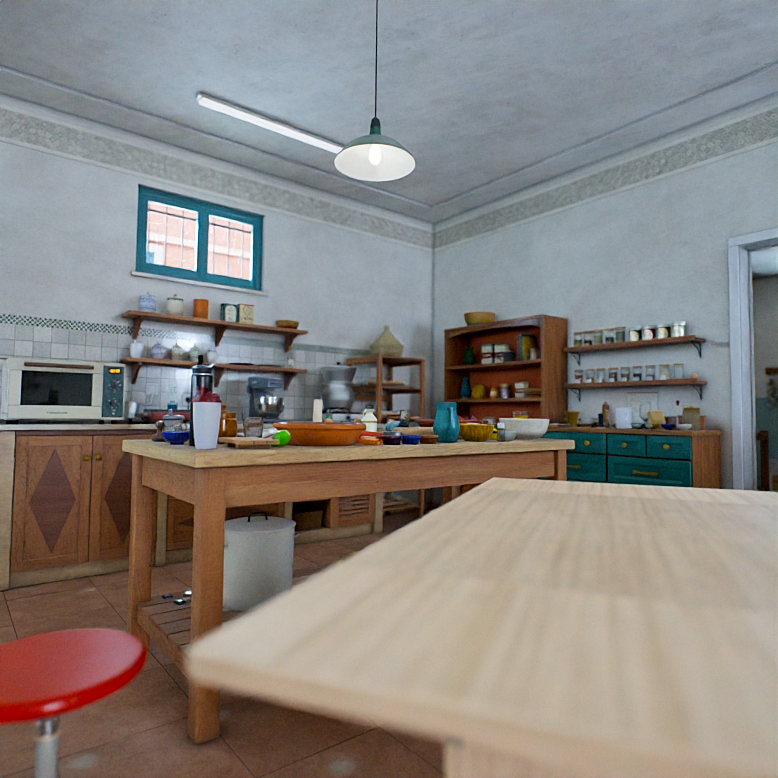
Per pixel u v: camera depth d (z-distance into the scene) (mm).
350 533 4355
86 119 3813
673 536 966
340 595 631
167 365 4047
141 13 2826
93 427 3193
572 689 420
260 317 4567
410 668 452
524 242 4877
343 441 2010
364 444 2113
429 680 432
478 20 2848
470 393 5117
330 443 1985
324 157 4390
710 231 3677
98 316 3819
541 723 375
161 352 3911
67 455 3156
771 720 380
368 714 419
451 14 2808
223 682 467
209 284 4285
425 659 469
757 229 3462
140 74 3338
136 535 2200
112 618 2571
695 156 3769
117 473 3308
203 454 1616
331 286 5007
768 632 537
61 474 3129
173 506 3501
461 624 548
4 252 3499
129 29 2946
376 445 2065
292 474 1844
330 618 560
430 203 5319
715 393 3613
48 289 3640
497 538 934
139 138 4025
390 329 5414
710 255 3671
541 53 3101
